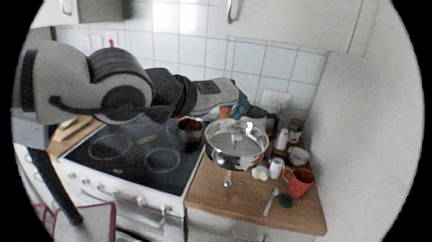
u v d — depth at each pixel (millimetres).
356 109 538
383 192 353
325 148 707
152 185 652
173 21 904
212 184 678
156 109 197
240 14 555
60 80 136
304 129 1002
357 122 521
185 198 642
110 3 823
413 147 291
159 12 896
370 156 432
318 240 583
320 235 550
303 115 988
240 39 878
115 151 783
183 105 243
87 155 738
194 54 962
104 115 179
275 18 539
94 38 1031
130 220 666
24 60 121
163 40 961
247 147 618
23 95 124
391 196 323
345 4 474
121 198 715
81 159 713
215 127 645
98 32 1016
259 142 631
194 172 731
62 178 811
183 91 241
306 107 964
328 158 665
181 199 617
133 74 177
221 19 574
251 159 504
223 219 645
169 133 942
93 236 494
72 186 773
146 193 646
